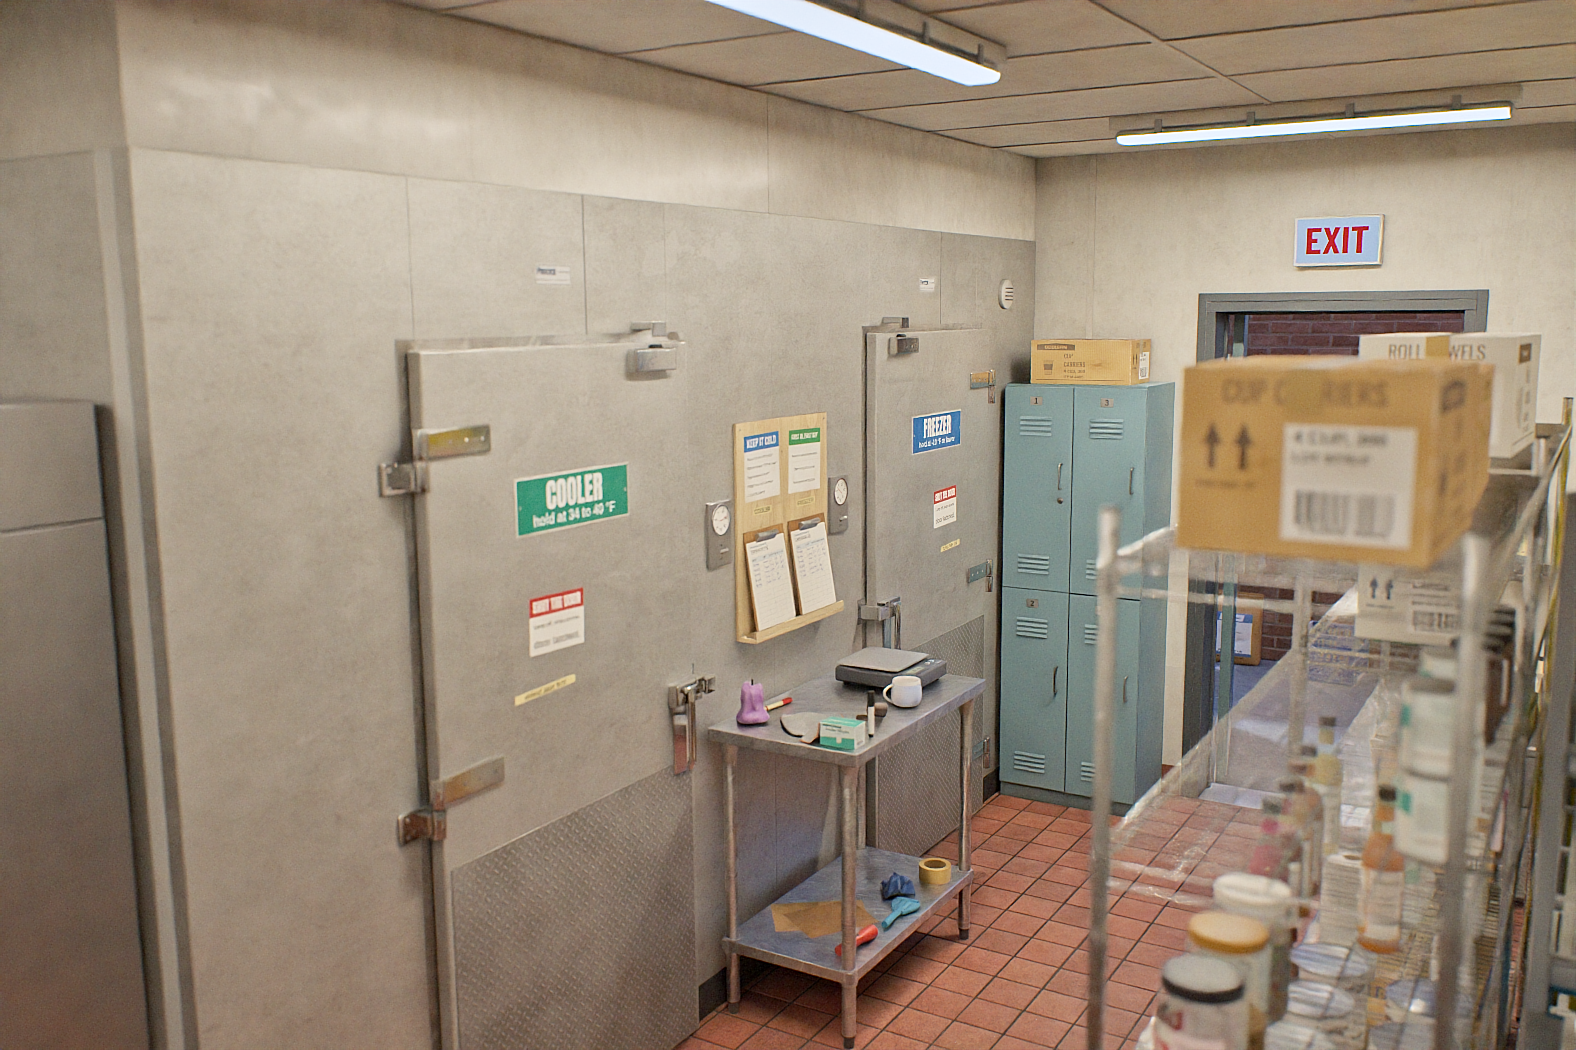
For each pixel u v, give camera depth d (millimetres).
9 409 2361
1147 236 5743
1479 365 1997
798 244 4297
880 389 4744
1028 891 5018
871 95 4159
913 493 5027
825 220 4429
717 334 3950
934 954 4533
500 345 3190
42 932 2479
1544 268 5009
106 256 2446
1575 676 2556
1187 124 4533
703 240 3858
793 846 4544
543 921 3402
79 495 2479
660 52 3444
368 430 2874
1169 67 3724
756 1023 4110
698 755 4023
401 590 2985
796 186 4269
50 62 2462
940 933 4686
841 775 3831
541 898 3389
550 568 3332
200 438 2535
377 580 2925
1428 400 1698
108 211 2426
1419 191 5188
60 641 2468
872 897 4411
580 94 3375
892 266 4852
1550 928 2372
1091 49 3433
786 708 4215
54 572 2450
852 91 4079
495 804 3225
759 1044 3987
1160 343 5774
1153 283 5756
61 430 2442
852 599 4775
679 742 3841
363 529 2882
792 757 4496
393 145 2882
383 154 2861
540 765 3353
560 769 3419
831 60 3577
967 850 4586
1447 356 3013
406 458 2968
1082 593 5679
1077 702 5755
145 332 2426
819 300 4433
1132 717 5638
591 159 3428
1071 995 4256
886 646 4909
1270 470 1812
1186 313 5701
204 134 2502
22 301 2601
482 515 3118
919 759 5234
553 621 3355
